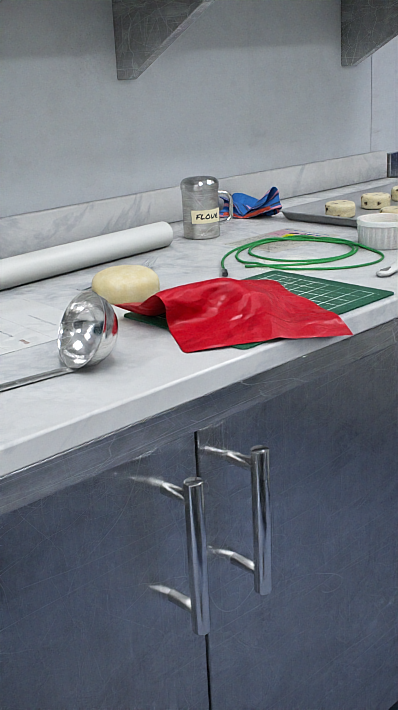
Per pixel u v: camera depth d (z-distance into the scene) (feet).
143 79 5.383
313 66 6.469
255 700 3.774
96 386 2.855
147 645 3.196
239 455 3.248
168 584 3.207
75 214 5.129
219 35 5.747
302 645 3.947
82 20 4.983
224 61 5.828
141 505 3.019
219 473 3.278
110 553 2.962
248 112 6.090
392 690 4.692
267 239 4.923
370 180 7.120
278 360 3.222
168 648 3.284
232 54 5.866
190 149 5.781
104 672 3.065
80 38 4.999
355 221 5.194
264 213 5.750
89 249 4.473
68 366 3.006
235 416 3.273
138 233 4.732
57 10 4.854
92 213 5.214
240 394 3.141
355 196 6.159
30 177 4.964
